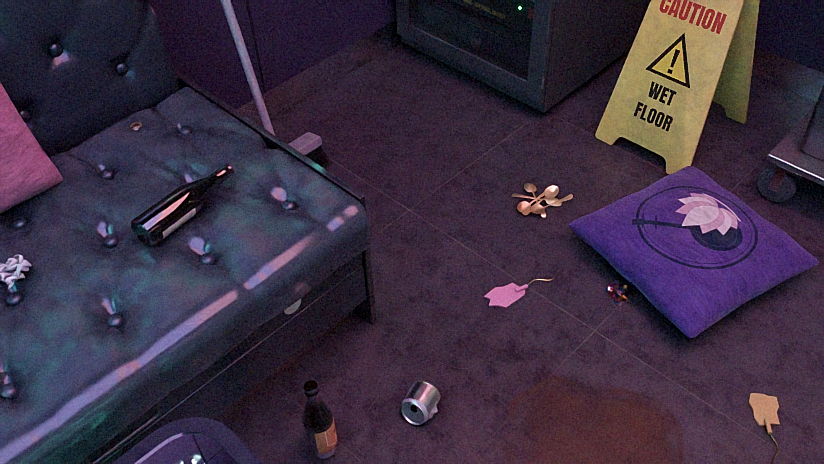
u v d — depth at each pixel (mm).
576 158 2228
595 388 1688
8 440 1160
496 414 1650
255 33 2188
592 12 2247
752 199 2089
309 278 1457
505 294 1872
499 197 2122
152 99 1807
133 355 1270
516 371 1724
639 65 2118
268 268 1394
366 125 2364
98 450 1337
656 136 2151
